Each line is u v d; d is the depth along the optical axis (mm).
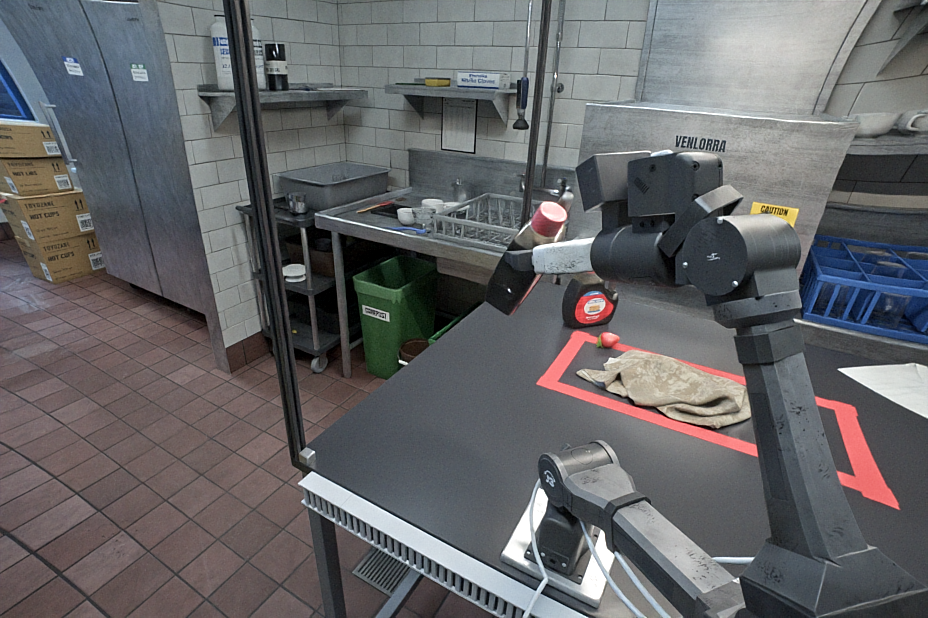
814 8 1569
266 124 2337
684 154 360
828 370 1077
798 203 1212
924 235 1667
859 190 1712
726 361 1101
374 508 702
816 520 298
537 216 565
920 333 1307
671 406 913
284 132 2441
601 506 511
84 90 2577
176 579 1489
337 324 2569
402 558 669
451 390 962
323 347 2443
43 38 2558
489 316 1265
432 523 678
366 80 2602
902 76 1582
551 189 2211
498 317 1262
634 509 494
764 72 1679
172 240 2670
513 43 2142
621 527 480
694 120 1265
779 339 314
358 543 1642
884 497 751
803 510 301
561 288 1452
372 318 2364
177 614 1396
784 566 308
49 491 1790
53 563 1550
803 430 309
